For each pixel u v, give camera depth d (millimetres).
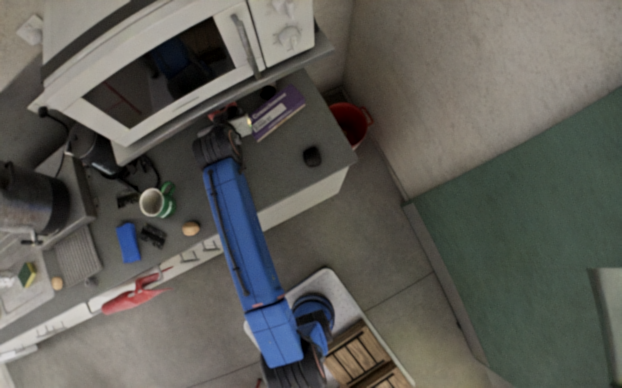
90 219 922
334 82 1806
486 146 840
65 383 1662
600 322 495
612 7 266
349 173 1856
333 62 1570
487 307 1175
